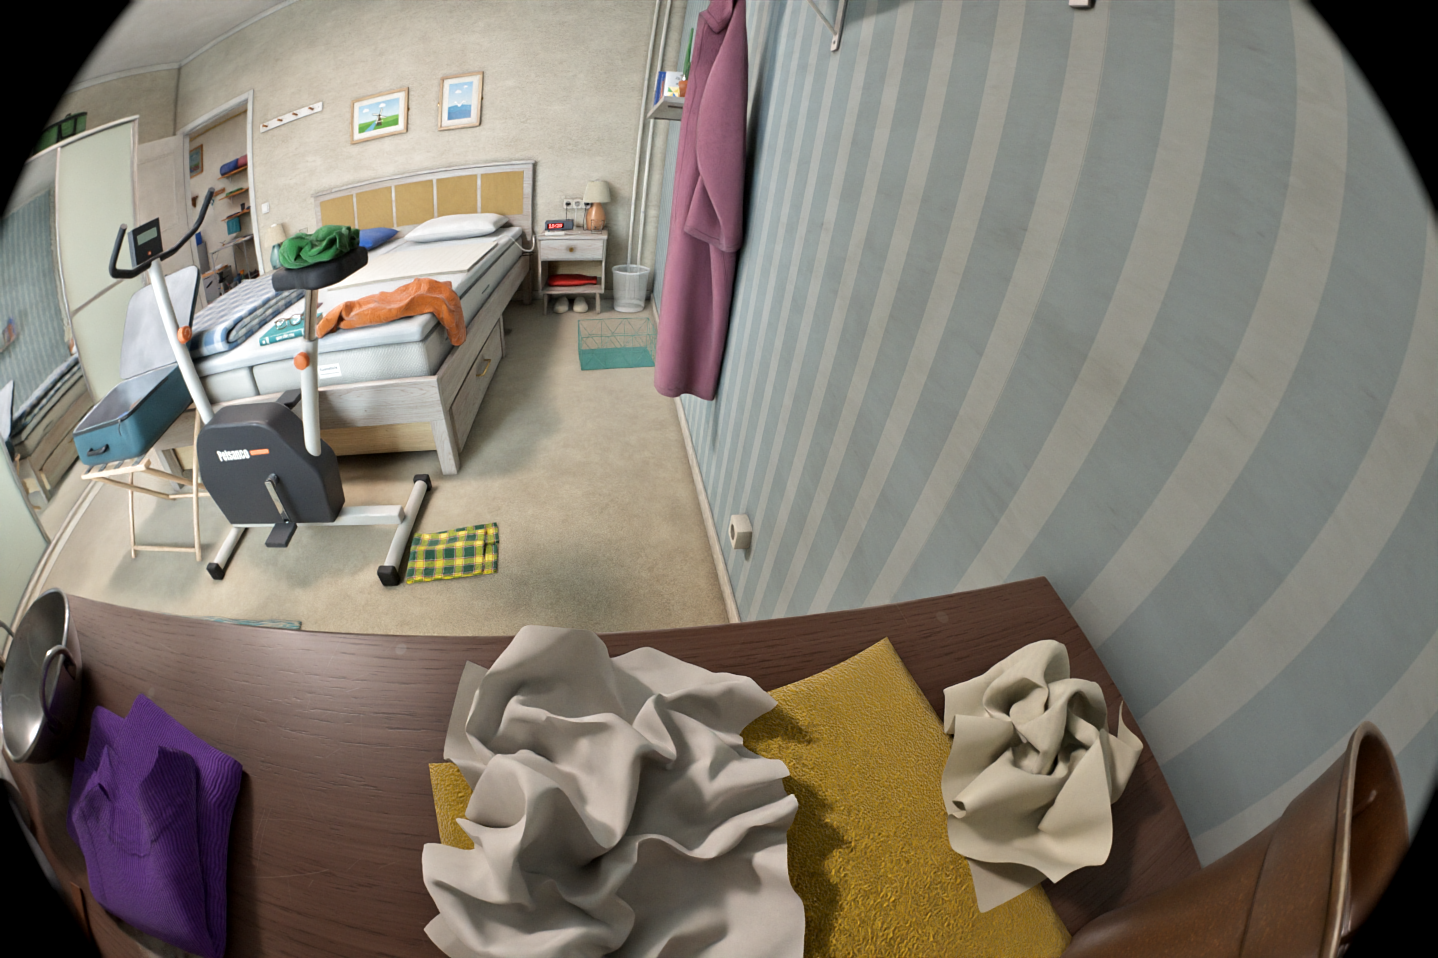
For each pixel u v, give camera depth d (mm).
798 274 779
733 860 145
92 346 792
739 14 688
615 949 107
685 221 1047
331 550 1219
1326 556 96
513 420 1900
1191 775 162
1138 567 236
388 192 2233
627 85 2245
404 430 1528
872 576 596
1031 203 289
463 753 162
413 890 115
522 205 2599
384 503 1420
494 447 1742
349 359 1232
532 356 2388
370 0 1206
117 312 957
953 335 420
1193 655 184
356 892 104
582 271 3052
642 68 2179
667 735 171
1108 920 99
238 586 1006
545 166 2508
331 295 1504
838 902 140
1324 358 88
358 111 1781
